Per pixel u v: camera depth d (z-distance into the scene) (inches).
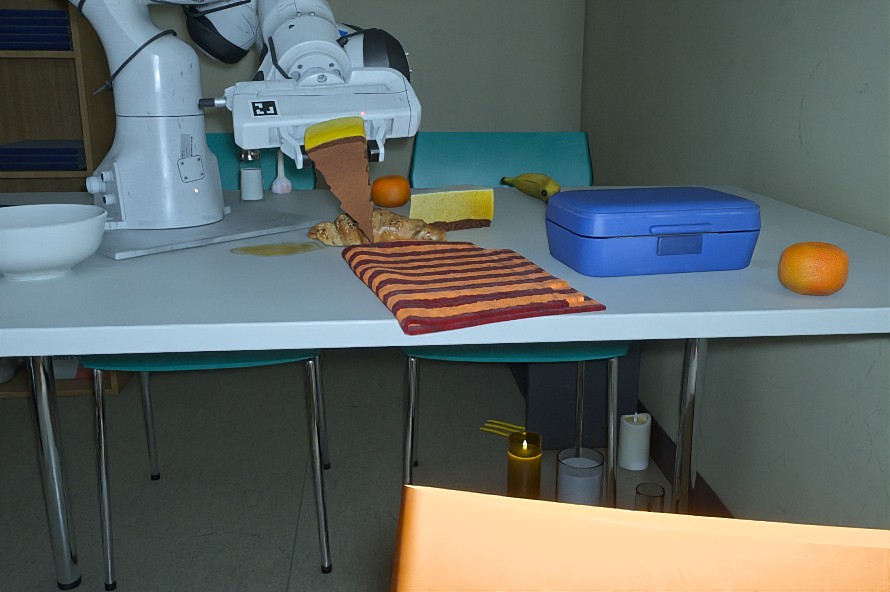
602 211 32.87
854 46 46.15
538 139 72.36
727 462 64.12
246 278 33.50
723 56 63.25
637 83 83.72
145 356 56.75
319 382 74.77
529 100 105.79
